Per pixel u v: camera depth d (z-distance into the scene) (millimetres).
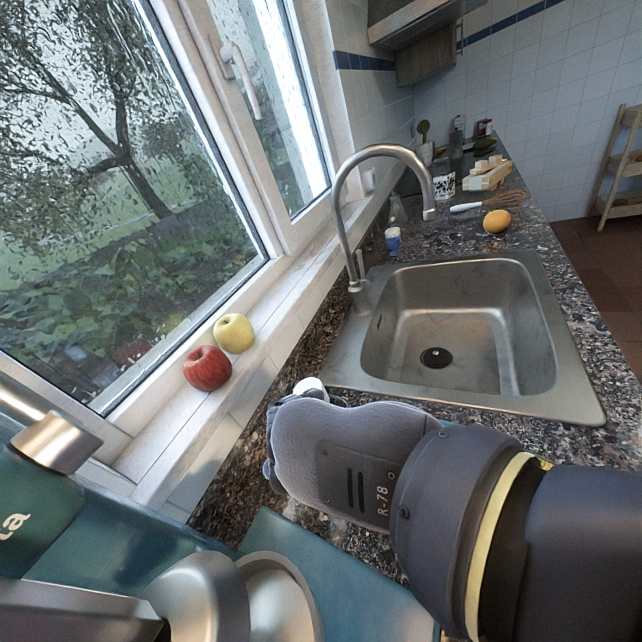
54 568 160
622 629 55
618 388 389
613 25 1622
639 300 1476
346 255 639
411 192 1510
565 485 67
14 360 300
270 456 142
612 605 55
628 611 54
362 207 1012
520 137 2110
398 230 1006
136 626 111
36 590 92
